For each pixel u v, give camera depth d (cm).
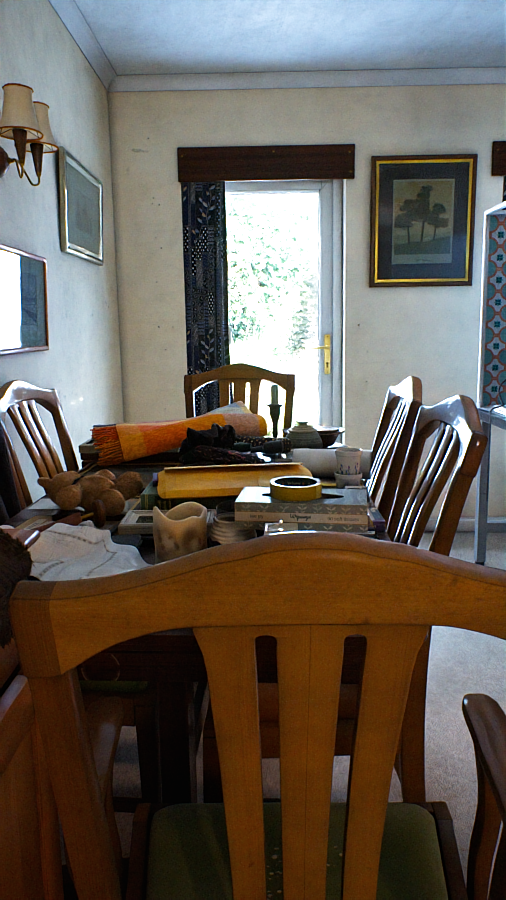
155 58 341.5
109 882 65.7
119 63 347.2
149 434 220.5
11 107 196.2
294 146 372.2
